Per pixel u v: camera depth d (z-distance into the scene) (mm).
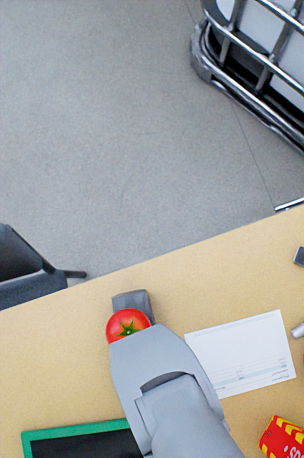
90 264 1428
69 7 1600
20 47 1568
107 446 628
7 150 1495
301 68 1165
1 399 649
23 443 627
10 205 1461
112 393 654
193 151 1500
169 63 1559
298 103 1314
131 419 392
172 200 1469
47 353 664
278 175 1488
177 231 1450
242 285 685
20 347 665
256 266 691
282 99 1434
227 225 1455
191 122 1518
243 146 1505
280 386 658
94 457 624
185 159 1494
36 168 1484
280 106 1401
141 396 405
